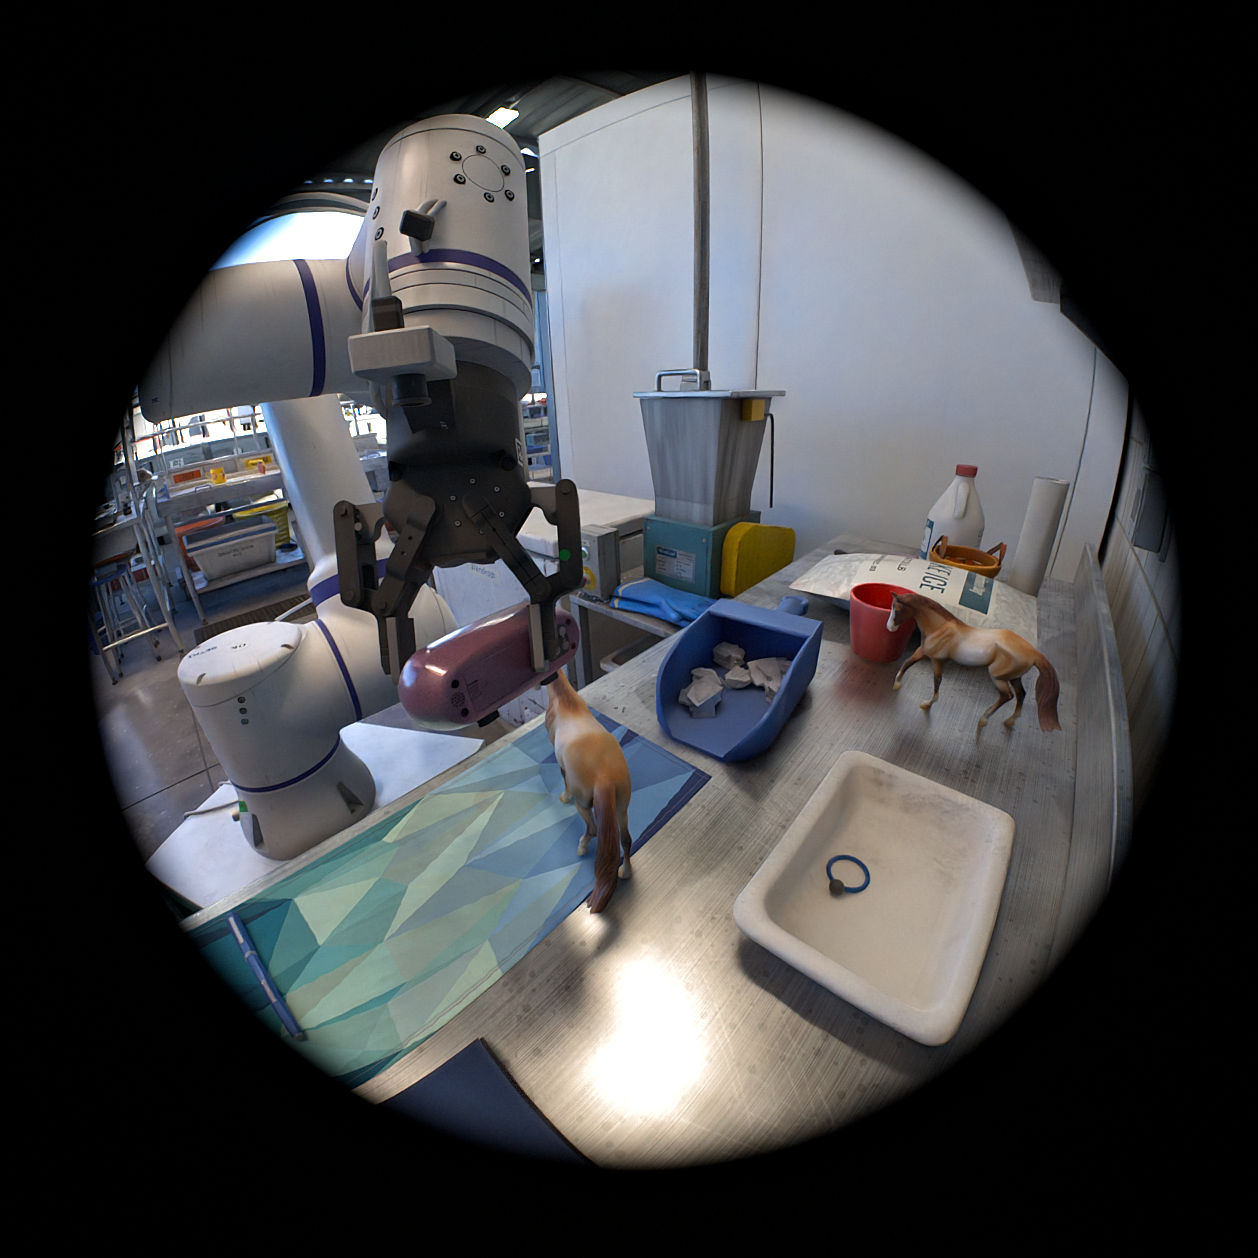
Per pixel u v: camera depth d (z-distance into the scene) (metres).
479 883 0.402
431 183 0.221
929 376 1.208
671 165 1.437
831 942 0.342
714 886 0.397
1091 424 0.986
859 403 1.359
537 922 0.370
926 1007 0.276
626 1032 0.295
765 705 0.616
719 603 0.680
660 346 1.741
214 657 0.532
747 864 0.415
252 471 3.092
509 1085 0.250
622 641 1.663
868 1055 0.268
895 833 0.430
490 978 0.328
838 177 1.145
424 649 0.248
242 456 3.286
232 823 0.642
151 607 3.274
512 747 0.563
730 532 1.179
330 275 0.285
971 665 0.543
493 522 0.252
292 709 0.558
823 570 0.878
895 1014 0.257
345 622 0.629
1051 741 0.529
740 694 0.639
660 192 1.503
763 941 0.313
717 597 1.243
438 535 0.256
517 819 0.467
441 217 0.221
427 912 0.375
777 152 1.214
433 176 0.221
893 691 0.643
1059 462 1.069
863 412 1.361
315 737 0.598
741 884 0.397
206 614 3.107
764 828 0.450
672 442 1.140
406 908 0.377
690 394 1.036
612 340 1.876
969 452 1.209
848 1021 0.291
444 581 1.889
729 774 0.516
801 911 0.367
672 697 0.622
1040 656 0.501
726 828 0.452
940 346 1.162
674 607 1.129
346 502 0.252
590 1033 0.295
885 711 0.604
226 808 0.667
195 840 0.604
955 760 0.516
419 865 0.417
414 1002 0.308
